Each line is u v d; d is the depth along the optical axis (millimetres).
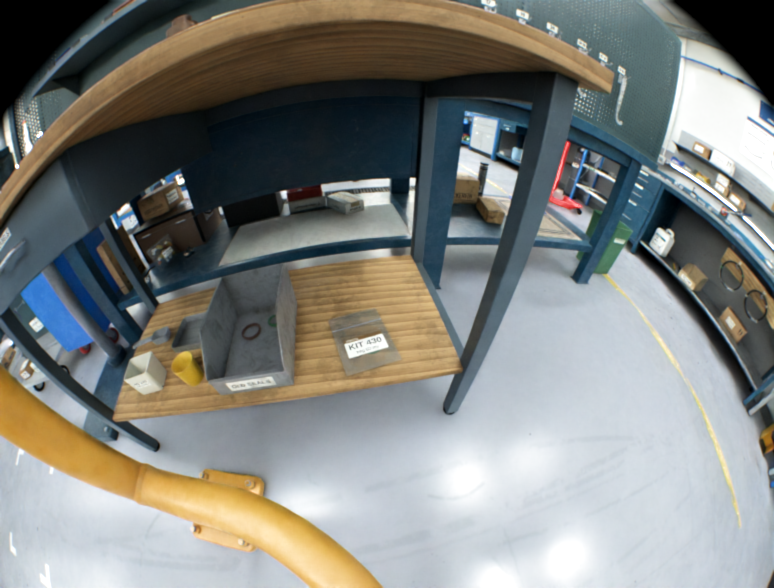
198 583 467
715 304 1202
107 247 659
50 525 344
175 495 298
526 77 178
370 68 282
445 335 697
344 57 197
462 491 690
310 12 69
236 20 54
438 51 165
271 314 735
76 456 175
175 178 1925
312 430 796
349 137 653
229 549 553
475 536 610
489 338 533
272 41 98
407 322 722
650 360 990
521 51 109
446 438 788
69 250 477
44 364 260
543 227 1177
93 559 373
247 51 104
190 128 324
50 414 144
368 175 781
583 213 2309
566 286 1299
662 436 738
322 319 727
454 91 342
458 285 1233
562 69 117
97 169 132
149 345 671
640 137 523
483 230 1077
